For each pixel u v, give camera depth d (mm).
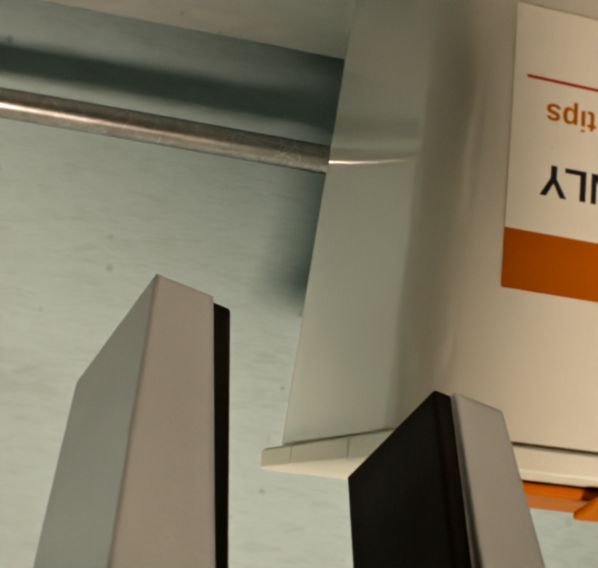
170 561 103
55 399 495
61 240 503
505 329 330
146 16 482
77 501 115
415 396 324
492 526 125
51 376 495
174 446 111
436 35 348
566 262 337
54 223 503
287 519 512
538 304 333
